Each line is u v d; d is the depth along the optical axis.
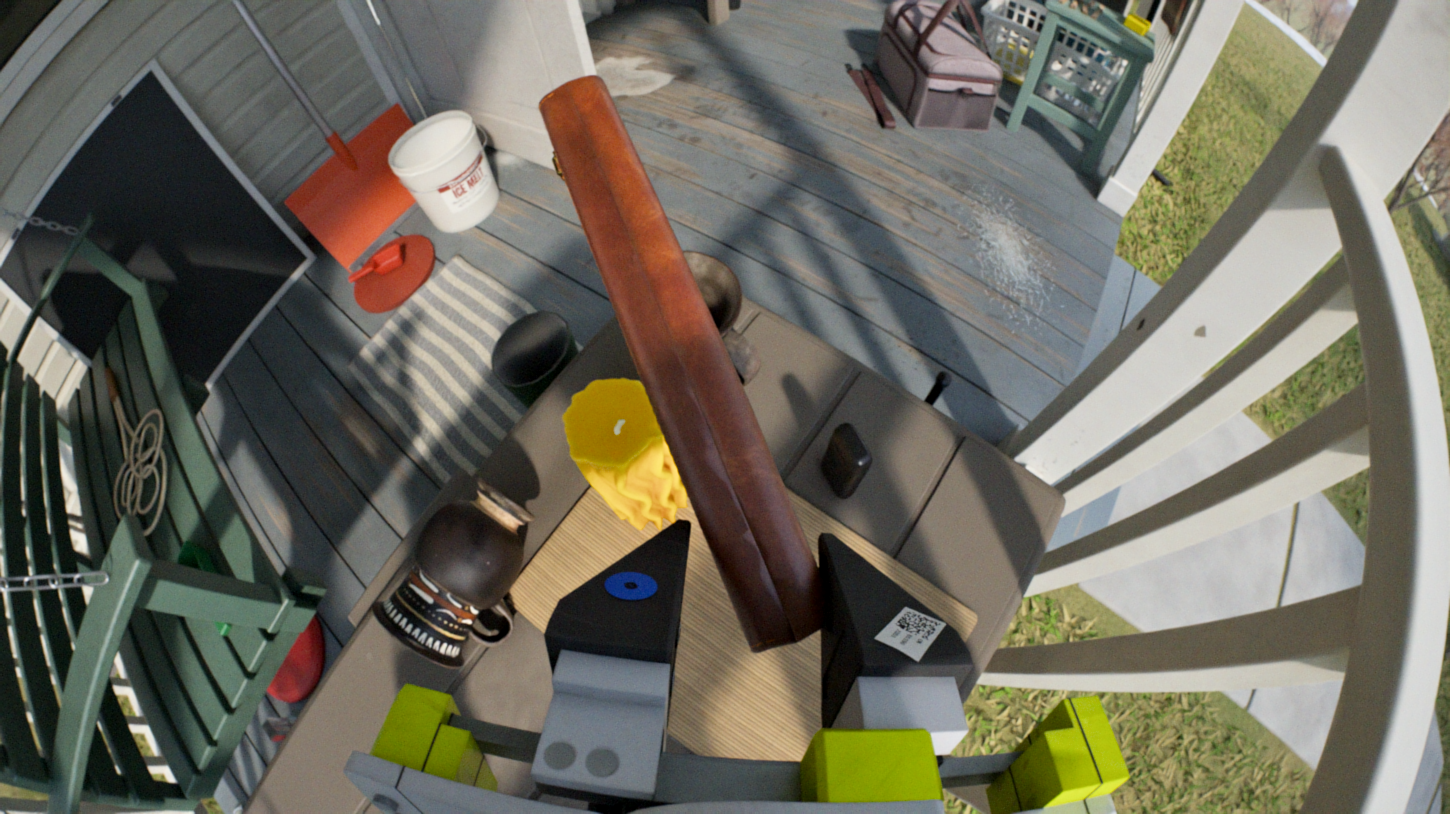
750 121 1.454
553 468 0.479
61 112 0.451
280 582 0.542
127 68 0.570
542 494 0.471
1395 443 0.104
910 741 0.085
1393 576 0.086
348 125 1.346
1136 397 0.578
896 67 1.402
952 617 0.403
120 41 0.495
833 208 1.296
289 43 0.975
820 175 1.346
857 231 1.263
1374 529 0.107
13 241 0.478
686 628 0.417
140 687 0.489
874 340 1.145
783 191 1.328
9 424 0.450
